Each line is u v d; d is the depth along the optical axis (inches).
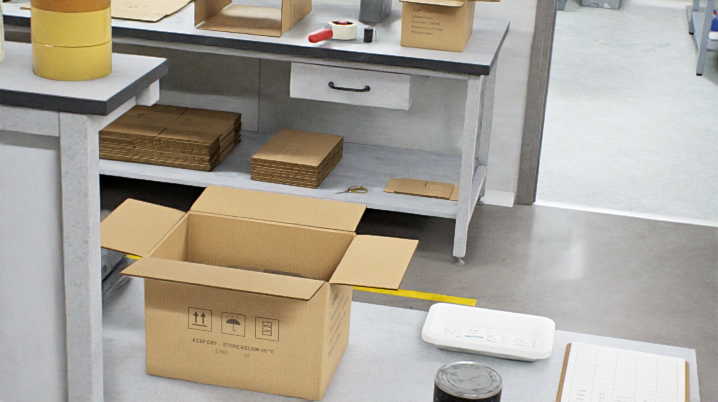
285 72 201.08
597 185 210.89
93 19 67.27
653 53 303.20
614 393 86.92
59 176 68.95
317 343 82.35
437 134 199.37
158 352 85.17
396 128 200.44
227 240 90.95
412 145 200.85
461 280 171.19
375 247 86.38
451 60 165.19
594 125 243.68
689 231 193.26
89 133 66.24
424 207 175.83
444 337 90.39
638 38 317.69
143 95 72.50
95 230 68.76
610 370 90.06
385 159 194.46
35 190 69.56
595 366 90.51
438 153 198.68
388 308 98.03
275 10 187.09
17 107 66.33
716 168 222.96
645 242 187.99
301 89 171.76
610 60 294.11
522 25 190.69
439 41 169.56
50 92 65.69
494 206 198.76
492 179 200.03
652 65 291.81
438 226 189.39
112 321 93.30
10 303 72.43
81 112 65.36
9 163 69.32
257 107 204.11
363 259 84.35
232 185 179.82
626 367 90.63
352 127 201.91
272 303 82.02
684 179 216.32
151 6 183.93
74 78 67.85
